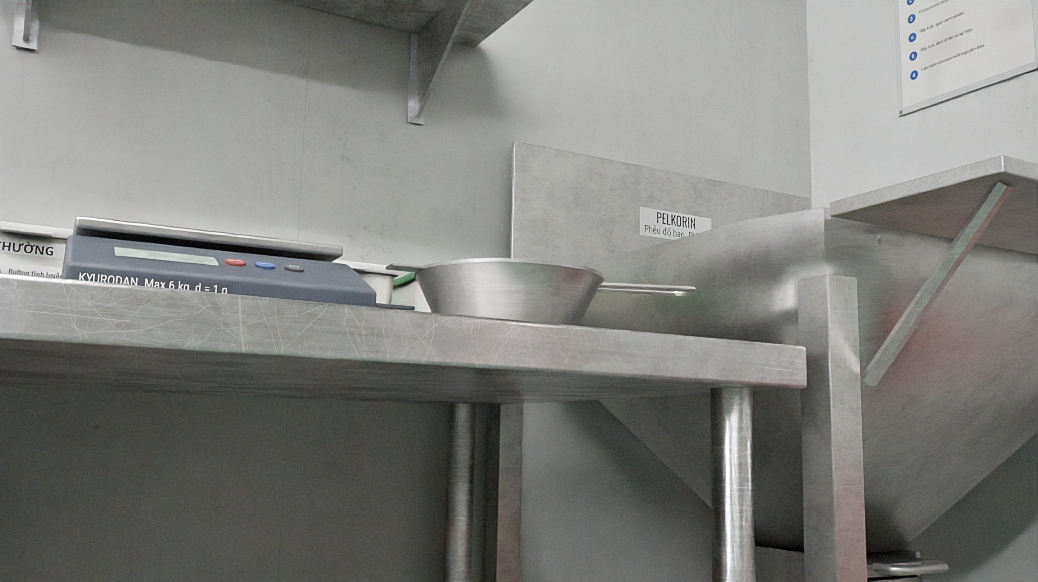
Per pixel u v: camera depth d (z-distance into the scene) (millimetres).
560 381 851
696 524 1665
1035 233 976
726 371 835
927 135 1673
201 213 1318
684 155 1758
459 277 795
